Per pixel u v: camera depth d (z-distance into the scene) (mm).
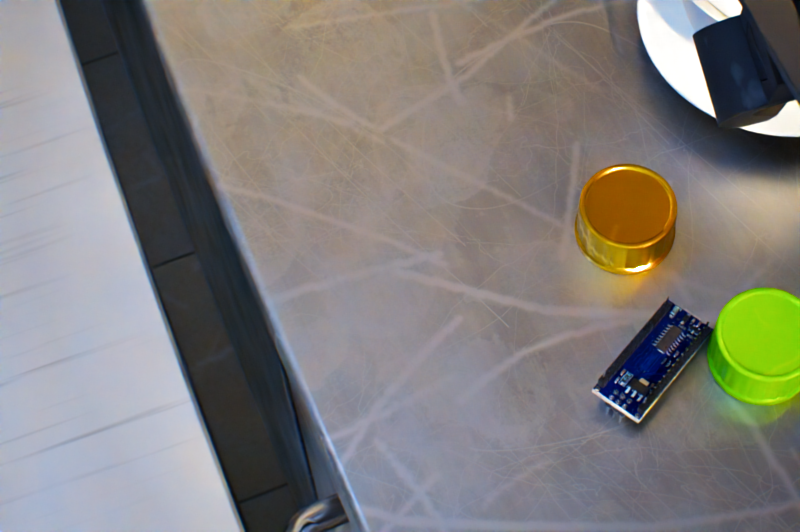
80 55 1670
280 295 548
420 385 534
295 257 556
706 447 528
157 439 560
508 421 529
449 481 517
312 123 584
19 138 620
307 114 586
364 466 518
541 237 565
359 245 559
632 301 554
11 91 631
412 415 528
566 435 528
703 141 589
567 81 600
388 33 606
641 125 592
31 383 568
